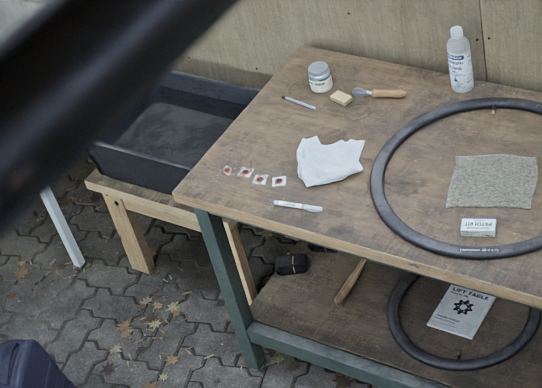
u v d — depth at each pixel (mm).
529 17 3088
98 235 4368
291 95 3416
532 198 2904
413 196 2997
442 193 2984
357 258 3709
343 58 3502
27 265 4321
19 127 197
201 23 233
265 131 3314
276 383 3679
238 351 3810
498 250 2769
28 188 200
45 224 4475
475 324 3404
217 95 3860
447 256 2813
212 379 3741
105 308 4074
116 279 4172
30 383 3451
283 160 3204
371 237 2916
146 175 3721
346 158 3137
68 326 4044
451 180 3009
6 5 4143
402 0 3290
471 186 2979
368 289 3601
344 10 3441
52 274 4261
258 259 4107
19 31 212
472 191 2962
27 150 198
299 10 3543
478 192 2956
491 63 3274
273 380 3690
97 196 4536
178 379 3769
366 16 3409
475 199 2937
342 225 2969
